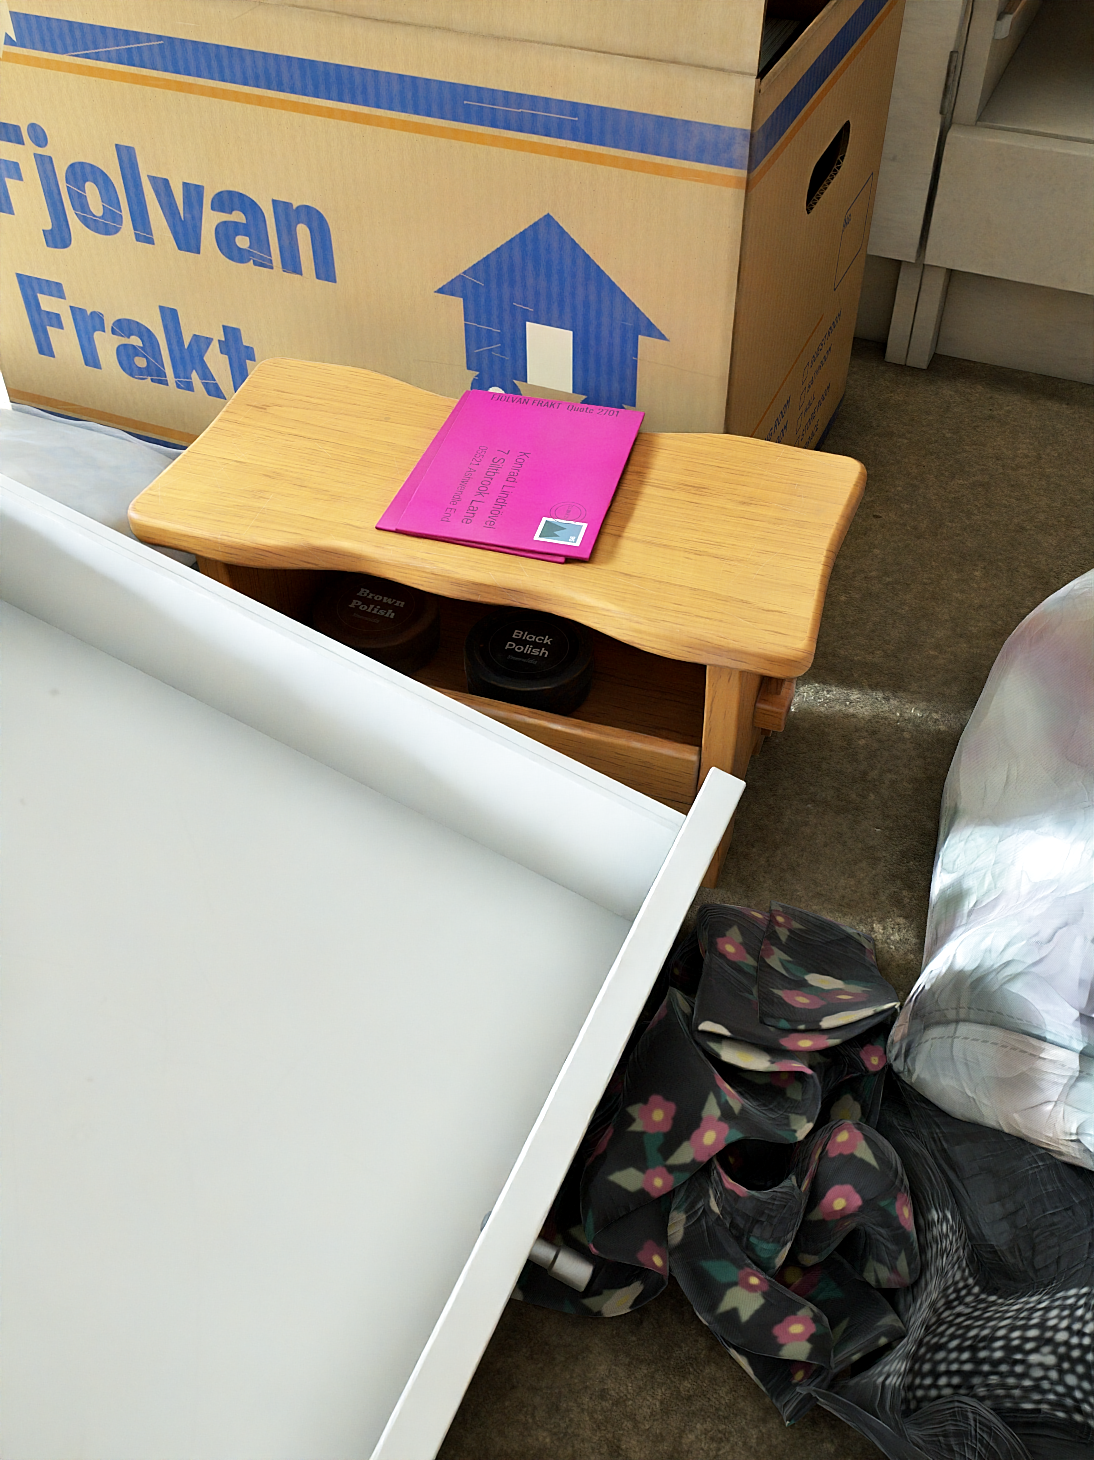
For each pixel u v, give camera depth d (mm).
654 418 840
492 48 732
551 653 836
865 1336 602
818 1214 616
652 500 758
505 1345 636
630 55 706
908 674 948
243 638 742
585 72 720
